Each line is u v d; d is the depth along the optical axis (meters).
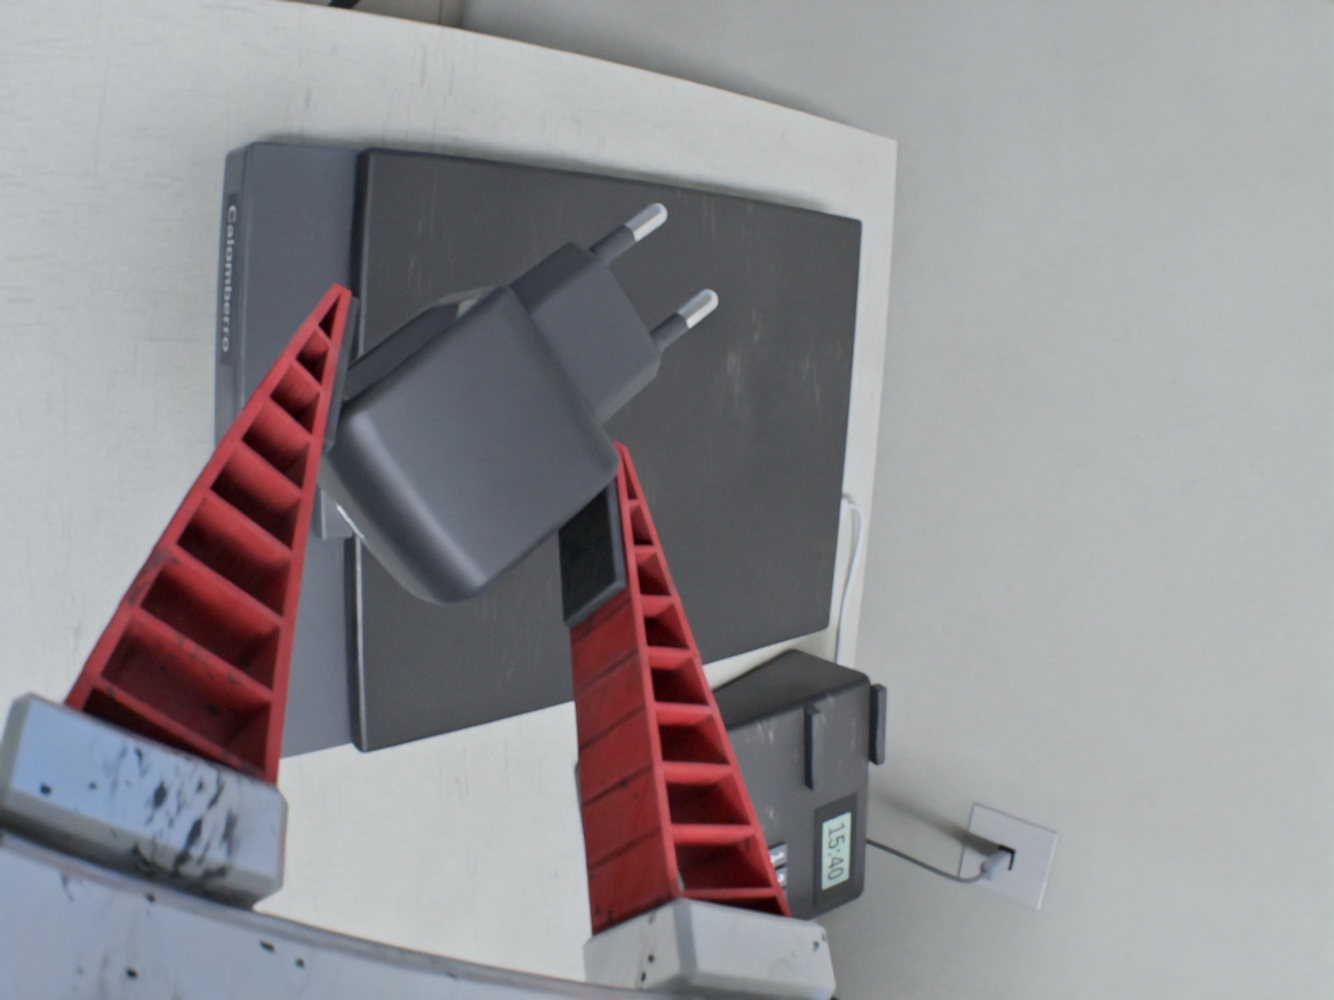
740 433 0.566
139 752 0.082
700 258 0.523
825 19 0.845
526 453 0.156
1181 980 0.659
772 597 0.609
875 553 0.859
